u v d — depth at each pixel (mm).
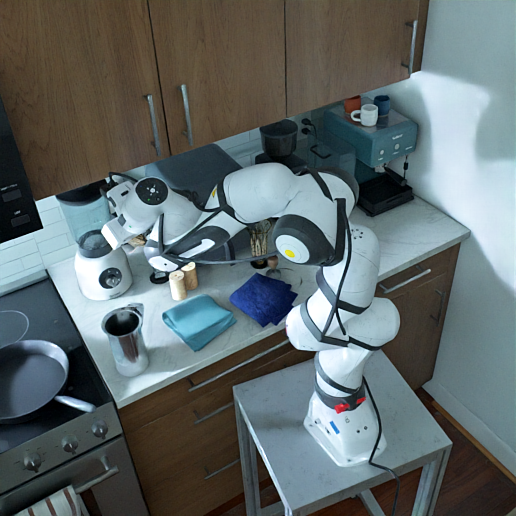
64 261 1993
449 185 2038
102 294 1806
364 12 1705
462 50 1781
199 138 1633
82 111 1417
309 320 1281
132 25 1373
